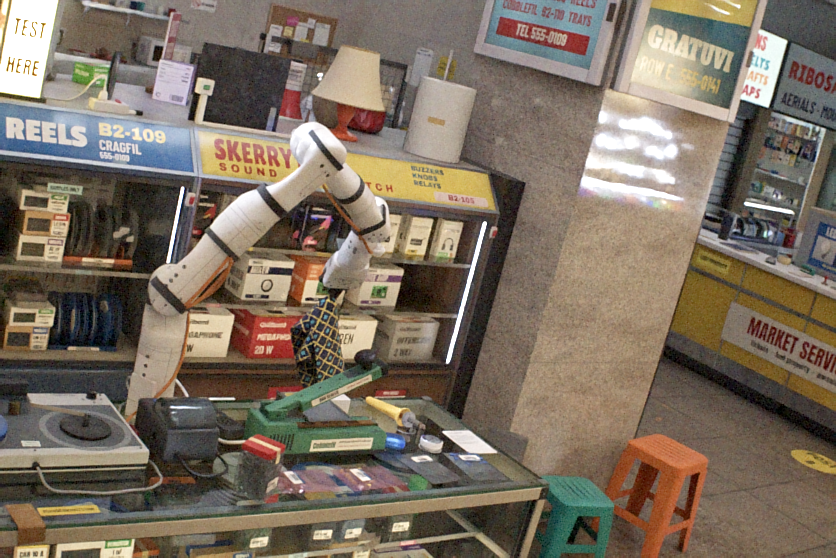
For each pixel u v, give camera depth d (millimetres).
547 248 3990
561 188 3949
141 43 10420
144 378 2134
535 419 4163
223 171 3333
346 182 2228
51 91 3333
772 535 4857
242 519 1890
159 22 10639
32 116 2974
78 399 2059
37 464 1782
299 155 2098
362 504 2058
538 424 4184
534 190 4065
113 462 1886
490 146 4286
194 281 2085
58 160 2974
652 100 3880
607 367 4324
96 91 3601
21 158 2907
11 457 1759
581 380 4252
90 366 3253
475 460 2385
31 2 2948
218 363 3541
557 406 4216
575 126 3907
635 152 3996
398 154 3936
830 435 6632
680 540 4489
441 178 3942
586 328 4162
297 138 2101
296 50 6068
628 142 3955
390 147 4093
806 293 6801
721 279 7364
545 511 4233
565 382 4196
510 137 4192
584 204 3922
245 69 3486
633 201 4081
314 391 2188
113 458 1884
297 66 4139
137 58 10475
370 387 3980
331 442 2211
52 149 2976
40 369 3144
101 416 2012
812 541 4892
